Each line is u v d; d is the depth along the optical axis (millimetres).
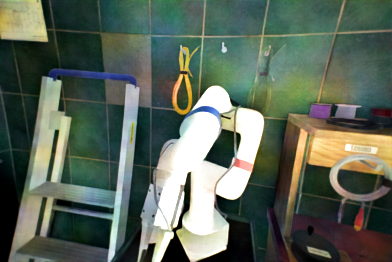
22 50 873
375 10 589
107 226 983
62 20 804
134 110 767
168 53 738
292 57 652
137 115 822
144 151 852
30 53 868
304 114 674
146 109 807
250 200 789
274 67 668
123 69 795
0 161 942
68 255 780
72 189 813
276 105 692
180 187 464
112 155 892
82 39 803
